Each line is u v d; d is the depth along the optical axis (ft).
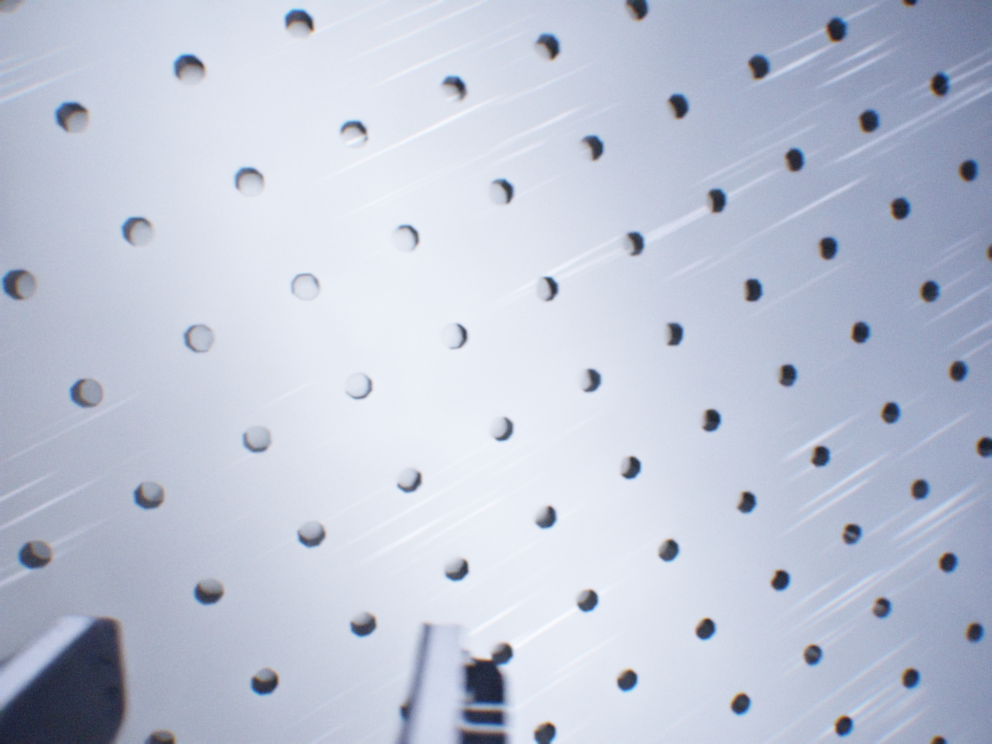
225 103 0.932
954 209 1.225
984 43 1.212
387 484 1.025
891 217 1.195
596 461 1.101
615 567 1.124
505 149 1.027
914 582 1.270
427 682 0.298
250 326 0.962
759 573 1.190
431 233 1.011
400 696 1.055
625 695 1.147
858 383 1.206
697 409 1.136
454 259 1.022
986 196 1.239
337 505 1.010
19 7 0.867
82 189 0.899
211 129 0.930
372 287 0.997
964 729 1.326
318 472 1.000
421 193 1.003
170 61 0.912
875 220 1.188
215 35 0.922
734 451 1.159
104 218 0.908
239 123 0.938
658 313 1.106
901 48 1.173
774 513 1.187
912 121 1.190
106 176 0.905
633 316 1.096
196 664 0.981
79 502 0.928
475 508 1.060
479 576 1.070
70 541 0.929
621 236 1.081
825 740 1.251
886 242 1.197
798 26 1.124
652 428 1.120
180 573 0.966
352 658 1.033
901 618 1.269
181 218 0.930
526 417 1.068
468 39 1.001
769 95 1.122
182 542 0.963
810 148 1.147
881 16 1.159
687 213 1.104
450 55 0.997
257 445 1.014
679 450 1.134
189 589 0.970
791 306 1.163
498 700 0.305
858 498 1.226
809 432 1.191
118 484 0.938
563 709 1.122
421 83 0.990
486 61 1.010
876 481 1.232
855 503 1.225
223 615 0.984
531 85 1.028
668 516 1.139
